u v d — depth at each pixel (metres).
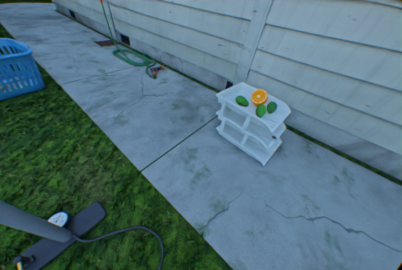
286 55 0.970
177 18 1.381
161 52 1.756
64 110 1.040
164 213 0.642
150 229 0.586
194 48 1.432
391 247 0.639
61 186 0.675
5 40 1.148
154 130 0.990
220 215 0.657
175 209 0.659
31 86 1.122
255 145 0.986
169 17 1.434
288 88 1.065
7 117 0.936
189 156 0.870
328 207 0.735
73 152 0.802
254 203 0.711
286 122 1.190
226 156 0.899
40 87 1.173
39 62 1.498
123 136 0.923
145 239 0.560
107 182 0.709
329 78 0.893
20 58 0.999
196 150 0.907
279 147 1.001
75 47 1.899
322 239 0.632
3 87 1.012
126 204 0.651
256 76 1.174
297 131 1.148
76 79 1.346
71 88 1.235
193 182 0.756
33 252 0.501
